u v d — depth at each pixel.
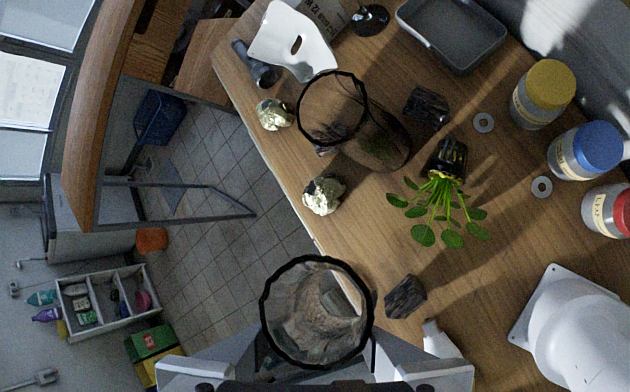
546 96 0.210
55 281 1.545
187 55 1.227
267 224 1.572
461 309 0.342
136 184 1.306
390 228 0.392
